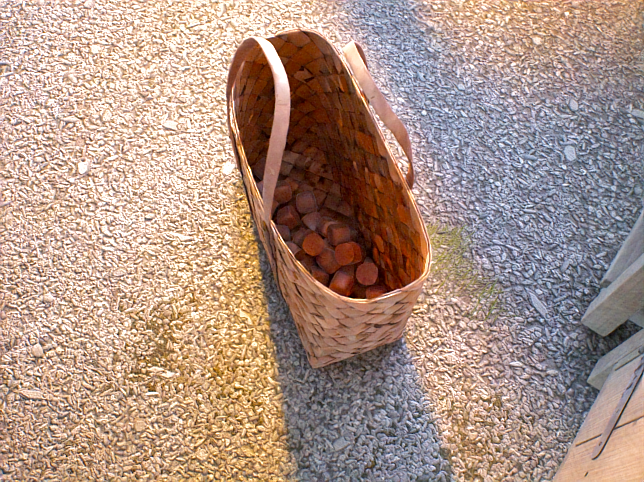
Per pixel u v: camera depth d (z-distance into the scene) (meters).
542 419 1.021
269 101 1.092
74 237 1.147
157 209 1.177
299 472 0.981
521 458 0.995
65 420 1.010
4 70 1.313
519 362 1.061
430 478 0.980
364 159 1.008
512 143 1.251
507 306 1.104
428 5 1.408
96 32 1.361
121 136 1.246
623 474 0.636
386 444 1.001
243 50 0.750
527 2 1.416
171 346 1.065
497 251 1.149
